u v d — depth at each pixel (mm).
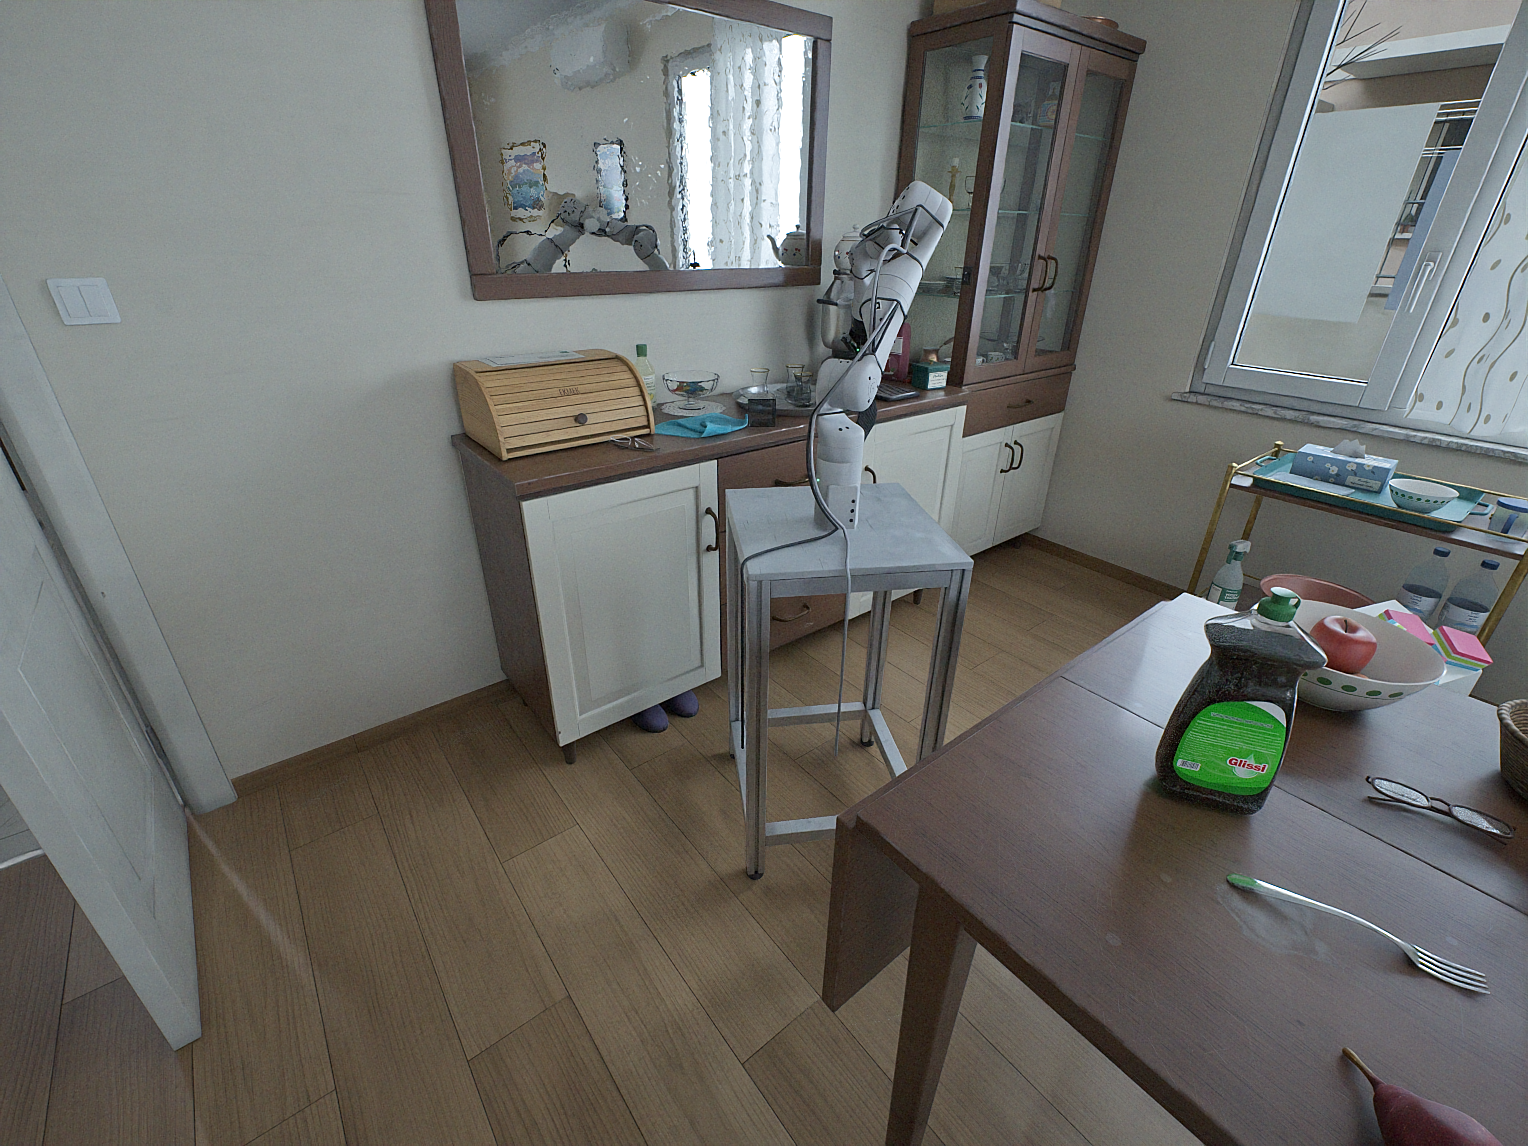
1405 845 733
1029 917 649
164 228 1307
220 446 1479
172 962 1217
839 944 873
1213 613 1178
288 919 1453
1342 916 637
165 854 1404
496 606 1902
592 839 1654
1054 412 2861
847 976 921
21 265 1211
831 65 2080
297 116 1368
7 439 1276
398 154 1492
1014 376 2572
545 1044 1239
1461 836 745
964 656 2391
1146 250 2519
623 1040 1247
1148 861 709
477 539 1867
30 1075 1181
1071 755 852
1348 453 1983
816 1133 1123
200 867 1566
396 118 1468
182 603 1536
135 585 1463
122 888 1103
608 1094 1169
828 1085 1186
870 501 1531
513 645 1866
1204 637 1107
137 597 1471
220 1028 1255
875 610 1762
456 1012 1286
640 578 1737
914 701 2158
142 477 1416
